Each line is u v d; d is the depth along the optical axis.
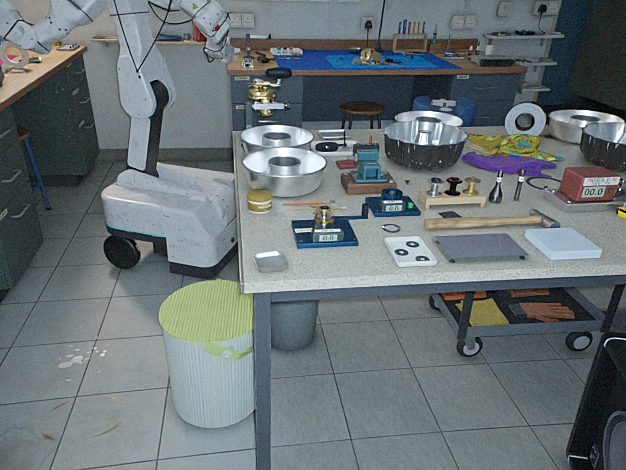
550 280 1.201
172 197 2.458
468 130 2.056
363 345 2.137
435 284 1.164
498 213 1.380
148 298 2.391
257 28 3.661
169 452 1.665
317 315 2.307
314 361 2.044
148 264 2.652
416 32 3.824
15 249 2.332
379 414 1.819
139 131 2.456
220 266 2.509
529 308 2.149
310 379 1.957
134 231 2.455
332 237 1.184
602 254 1.200
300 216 1.333
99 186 3.517
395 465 1.644
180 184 2.655
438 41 3.854
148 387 1.905
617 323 2.317
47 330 2.180
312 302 2.010
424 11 3.769
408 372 2.006
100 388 1.899
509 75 3.308
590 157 1.710
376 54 3.324
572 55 5.307
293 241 1.213
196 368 1.626
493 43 3.940
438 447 1.709
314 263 1.127
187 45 3.648
